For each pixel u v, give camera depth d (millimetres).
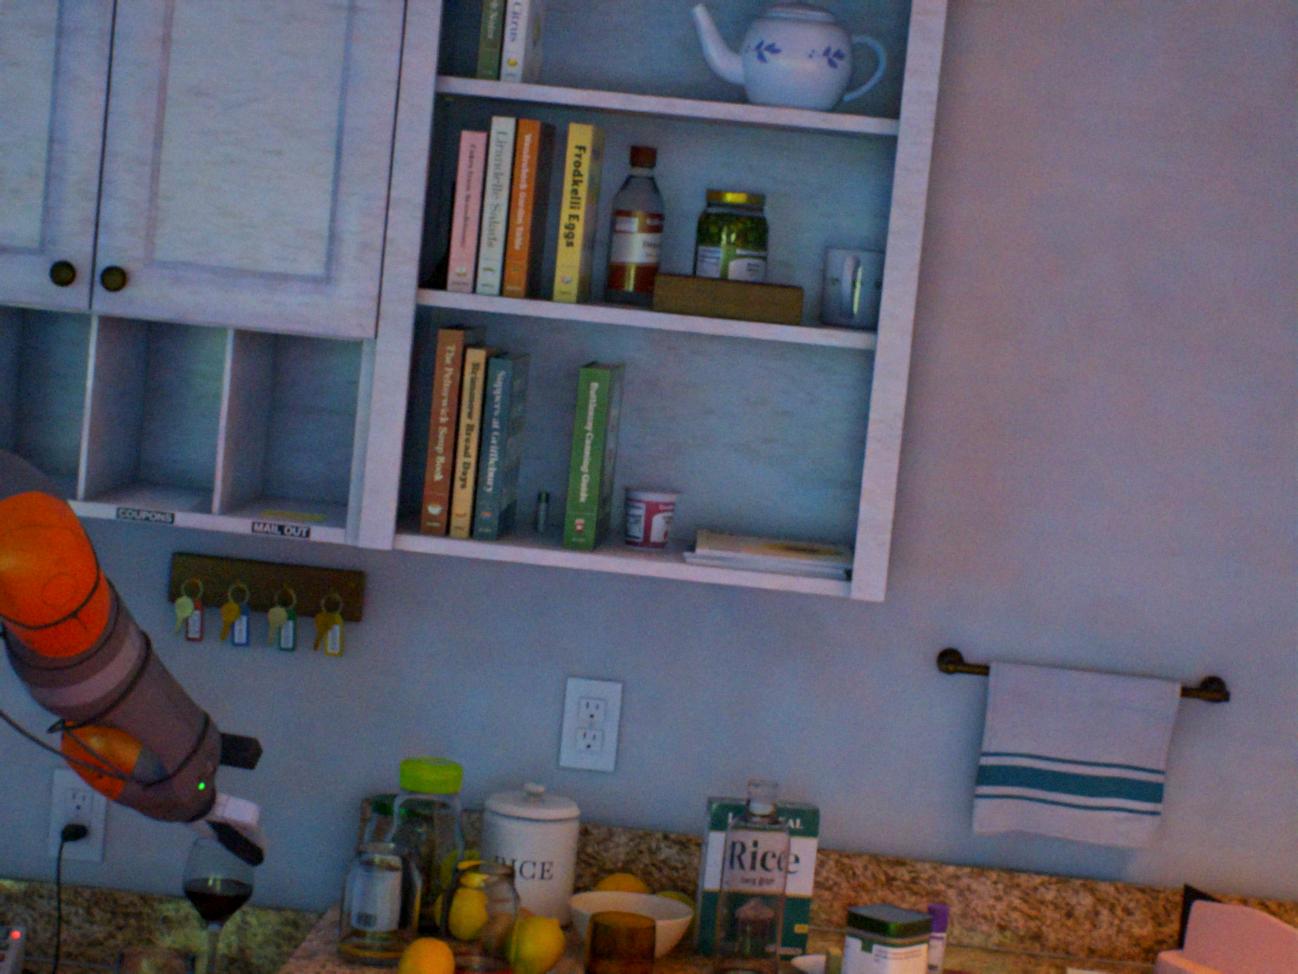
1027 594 3993
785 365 3983
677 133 3970
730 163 3968
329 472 4036
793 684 4024
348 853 4083
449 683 4056
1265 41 3918
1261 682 3981
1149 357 3959
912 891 4012
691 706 4036
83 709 3359
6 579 3142
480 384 3747
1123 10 3928
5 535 3145
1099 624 3990
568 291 3742
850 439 3984
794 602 4016
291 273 3710
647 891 3930
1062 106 3942
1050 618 3994
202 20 3694
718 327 3707
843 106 3952
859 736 4023
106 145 3707
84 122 3707
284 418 4034
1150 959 3996
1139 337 3958
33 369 4053
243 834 3711
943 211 3963
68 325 4045
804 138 3959
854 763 4026
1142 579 3981
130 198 3710
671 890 4034
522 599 4041
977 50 3944
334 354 4023
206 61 3697
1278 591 3970
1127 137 3940
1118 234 3950
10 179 3725
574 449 3755
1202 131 3932
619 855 4035
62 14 3702
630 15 3962
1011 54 3942
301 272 3709
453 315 4008
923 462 3990
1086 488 3978
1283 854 3996
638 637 4034
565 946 3798
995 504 3987
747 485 3998
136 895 4085
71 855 4105
